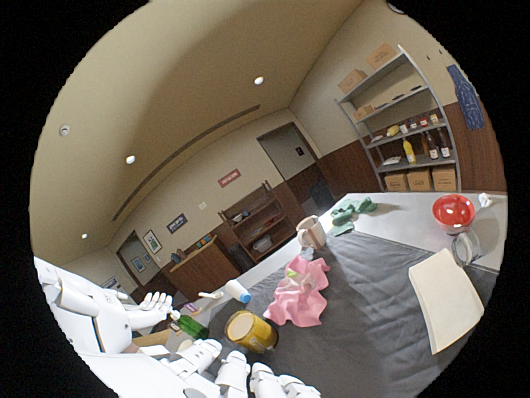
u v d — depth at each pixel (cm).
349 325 15.5
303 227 47.7
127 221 195.2
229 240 247.9
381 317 12.5
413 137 81.6
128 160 101.5
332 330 16.7
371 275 21.9
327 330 17.3
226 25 29.5
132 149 92.7
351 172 228.0
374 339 9.8
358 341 11.5
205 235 238.0
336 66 97.9
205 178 231.2
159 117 89.4
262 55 81.2
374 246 28.0
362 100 112.7
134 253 267.8
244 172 245.1
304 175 409.2
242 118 209.1
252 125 240.6
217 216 240.6
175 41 24.5
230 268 212.8
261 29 43.3
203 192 232.3
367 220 38.9
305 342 17.1
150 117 79.6
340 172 257.5
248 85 127.8
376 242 28.6
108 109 31.2
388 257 22.0
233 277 214.8
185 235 229.5
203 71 71.5
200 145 208.6
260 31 45.7
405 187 111.8
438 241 12.5
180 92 79.8
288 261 48.8
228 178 238.3
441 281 6.6
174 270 191.8
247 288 46.4
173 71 51.5
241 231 251.4
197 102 109.5
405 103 63.5
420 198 25.0
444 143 37.2
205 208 235.0
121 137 66.3
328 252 39.3
